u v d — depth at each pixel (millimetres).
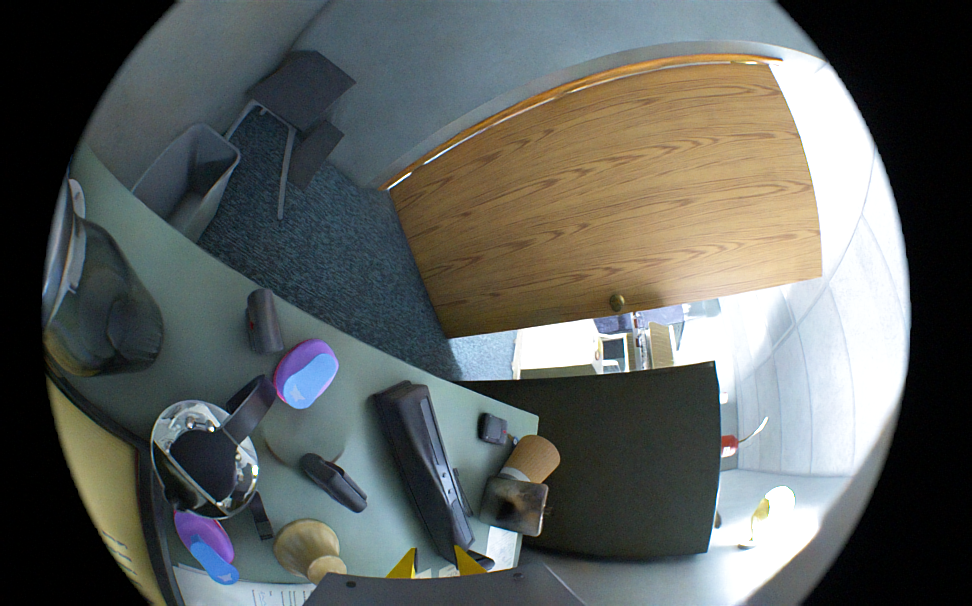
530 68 615
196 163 420
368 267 1190
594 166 841
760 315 1640
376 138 927
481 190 1096
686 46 352
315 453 212
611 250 943
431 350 1458
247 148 679
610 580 439
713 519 432
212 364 157
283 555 144
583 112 762
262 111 675
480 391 1197
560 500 778
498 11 438
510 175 1010
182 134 272
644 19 327
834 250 424
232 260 670
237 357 180
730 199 613
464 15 460
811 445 574
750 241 620
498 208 1097
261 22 210
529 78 650
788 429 958
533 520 359
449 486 322
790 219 468
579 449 836
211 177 486
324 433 240
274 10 201
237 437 111
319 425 238
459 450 410
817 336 690
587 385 931
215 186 402
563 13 406
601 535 631
